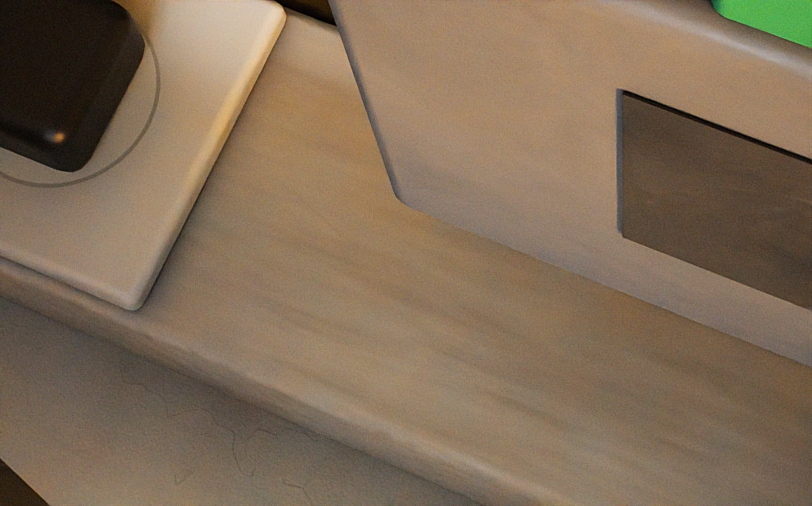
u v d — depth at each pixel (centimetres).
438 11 29.2
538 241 38.4
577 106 30.4
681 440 42.7
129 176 45.2
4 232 45.1
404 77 32.7
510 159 34.3
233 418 49.1
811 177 28.6
